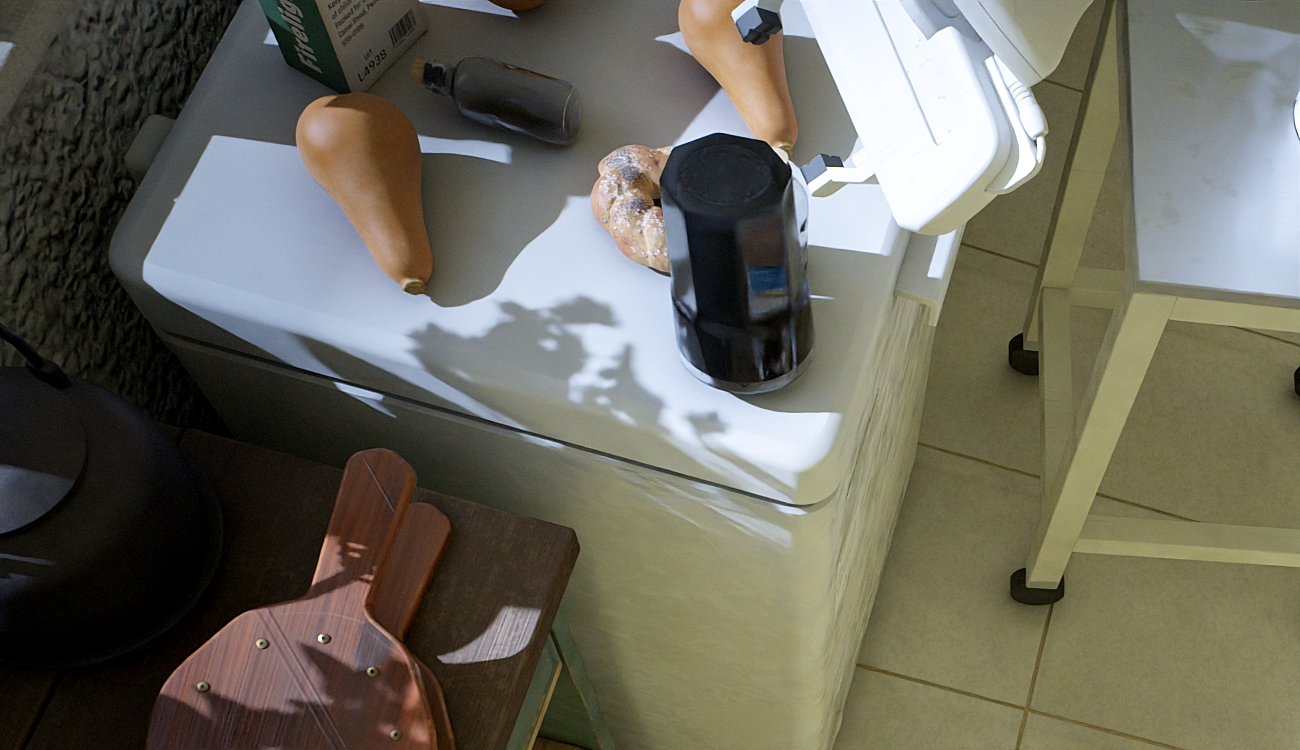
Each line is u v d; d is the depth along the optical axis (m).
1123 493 1.931
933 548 1.848
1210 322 1.262
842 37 0.709
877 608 1.806
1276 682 1.887
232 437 1.206
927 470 1.882
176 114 1.022
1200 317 1.254
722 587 1.100
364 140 0.841
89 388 0.787
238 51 0.911
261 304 0.861
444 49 0.942
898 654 1.792
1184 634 1.882
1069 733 1.805
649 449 0.915
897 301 1.042
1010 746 1.783
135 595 0.794
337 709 0.799
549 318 0.895
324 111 0.837
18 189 0.888
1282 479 1.989
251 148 0.891
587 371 0.889
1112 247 2.056
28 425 0.744
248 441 1.027
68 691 0.831
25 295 0.918
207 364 0.927
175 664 0.848
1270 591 1.929
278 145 0.896
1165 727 1.834
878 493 1.370
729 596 1.114
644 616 1.188
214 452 0.893
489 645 0.889
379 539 0.811
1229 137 1.269
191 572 0.843
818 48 1.003
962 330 1.961
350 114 0.838
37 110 0.885
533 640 0.898
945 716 1.779
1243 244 1.234
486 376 0.877
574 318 0.899
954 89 0.691
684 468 0.929
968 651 1.813
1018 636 1.833
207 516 0.859
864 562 1.423
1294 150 1.279
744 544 1.022
